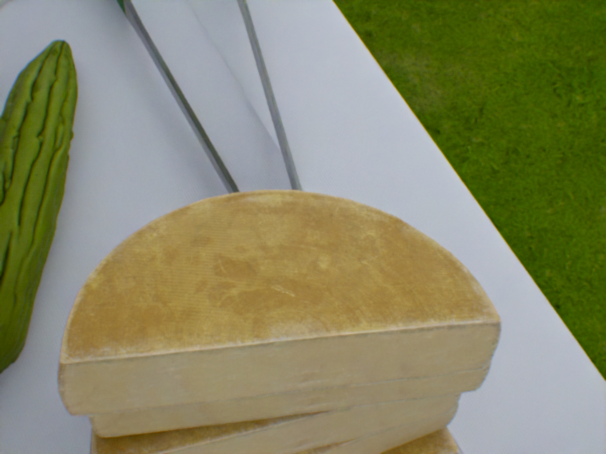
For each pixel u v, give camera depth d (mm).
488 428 415
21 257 410
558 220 1342
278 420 325
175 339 274
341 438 349
